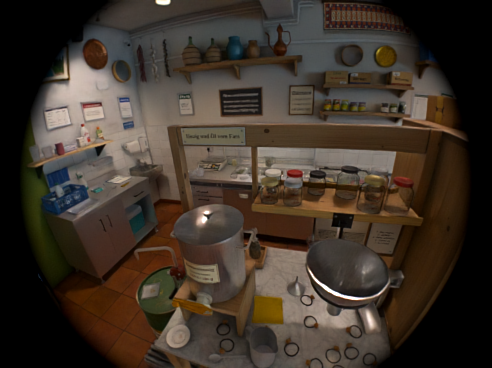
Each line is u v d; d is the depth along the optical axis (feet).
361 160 8.739
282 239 8.838
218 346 2.614
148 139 11.379
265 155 9.873
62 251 6.826
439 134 1.851
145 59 9.543
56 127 6.436
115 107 9.057
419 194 2.151
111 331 5.135
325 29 7.110
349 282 2.099
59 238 6.446
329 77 7.315
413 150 2.013
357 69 7.417
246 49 7.658
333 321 2.851
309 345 2.553
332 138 2.217
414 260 2.292
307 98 8.369
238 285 2.691
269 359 2.216
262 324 2.908
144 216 9.938
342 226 2.188
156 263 7.888
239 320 2.563
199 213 2.725
